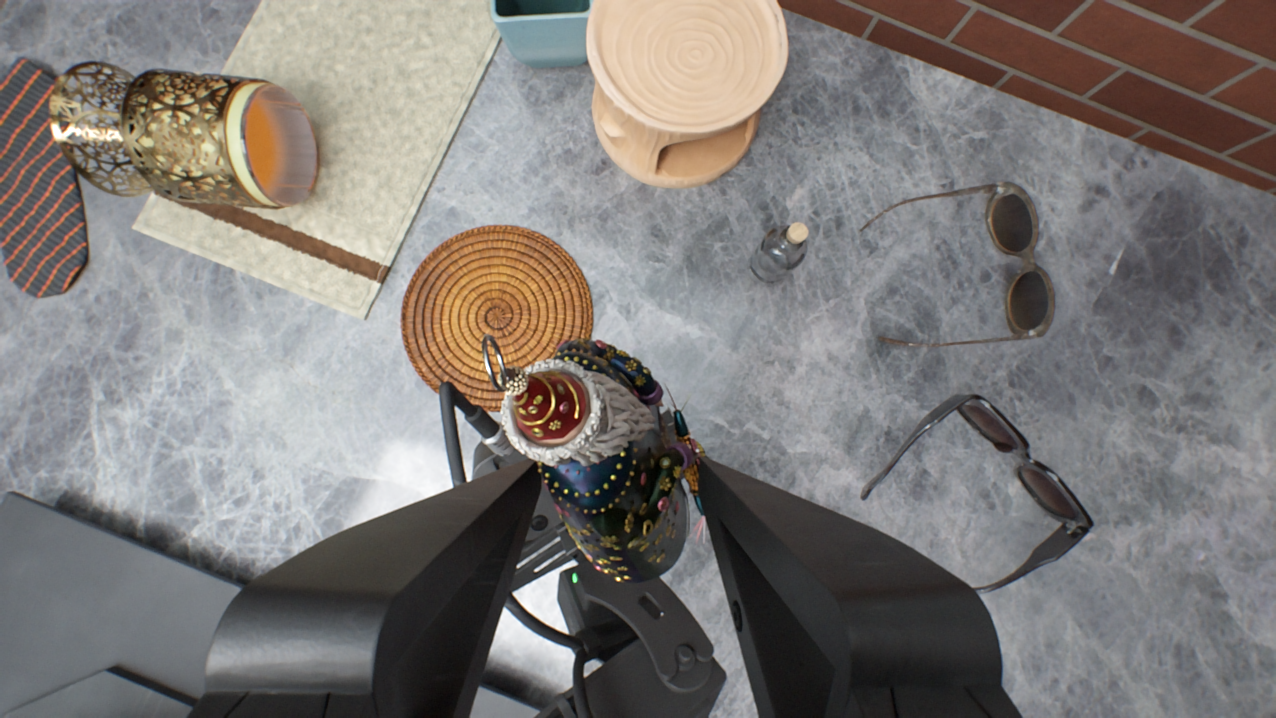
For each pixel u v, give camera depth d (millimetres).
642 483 115
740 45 443
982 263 530
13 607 432
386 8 542
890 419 505
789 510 100
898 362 513
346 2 541
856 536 88
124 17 535
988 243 533
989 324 522
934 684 66
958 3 762
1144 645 485
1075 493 502
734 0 449
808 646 101
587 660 246
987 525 495
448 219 517
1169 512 502
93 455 476
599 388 94
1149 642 485
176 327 494
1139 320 528
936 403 509
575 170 529
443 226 516
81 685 418
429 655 97
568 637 235
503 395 490
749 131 518
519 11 528
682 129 427
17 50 526
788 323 515
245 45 531
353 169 517
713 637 473
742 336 511
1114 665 481
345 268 503
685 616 254
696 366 506
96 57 528
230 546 469
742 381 505
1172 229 543
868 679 65
